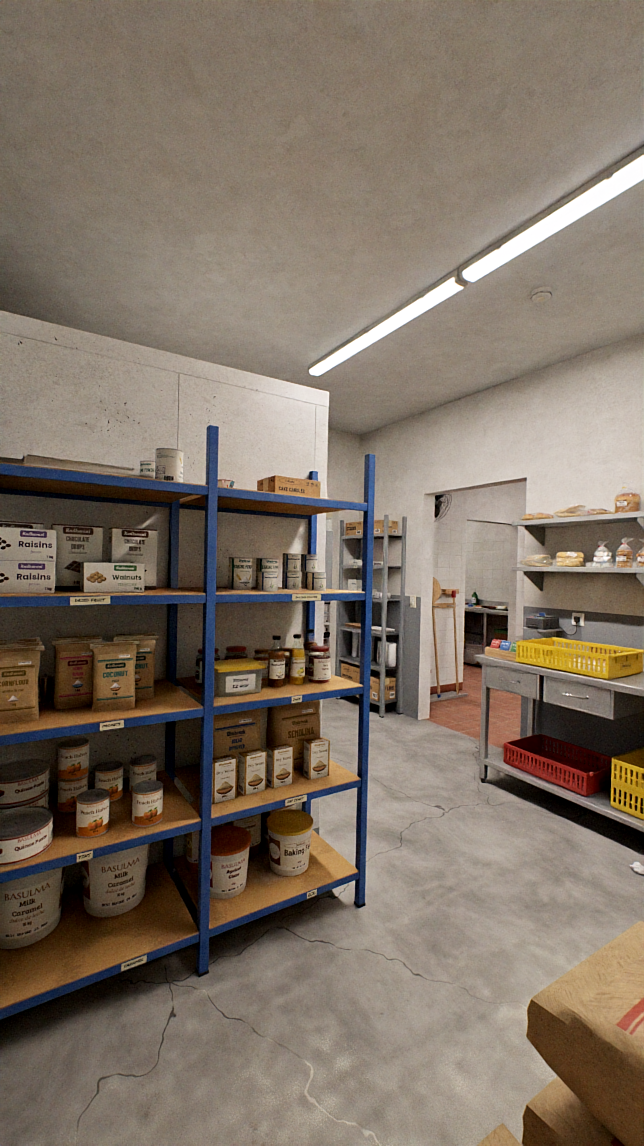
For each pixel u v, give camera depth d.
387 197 2.045
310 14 1.375
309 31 1.419
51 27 1.423
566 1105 0.785
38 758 1.909
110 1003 1.633
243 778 1.932
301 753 2.164
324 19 1.387
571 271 2.517
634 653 2.800
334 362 3.536
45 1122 1.282
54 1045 1.487
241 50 1.475
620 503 3.070
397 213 2.135
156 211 2.155
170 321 3.125
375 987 1.719
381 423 5.204
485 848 2.598
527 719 3.793
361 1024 1.578
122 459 2.048
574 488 3.499
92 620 2.000
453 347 3.401
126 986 1.701
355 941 1.929
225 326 3.174
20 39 1.457
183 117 1.700
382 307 2.903
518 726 4.674
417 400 4.476
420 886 2.274
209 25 1.409
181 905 1.880
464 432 4.357
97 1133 1.260
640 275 2.538
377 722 4.702
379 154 1.834
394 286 2.685
